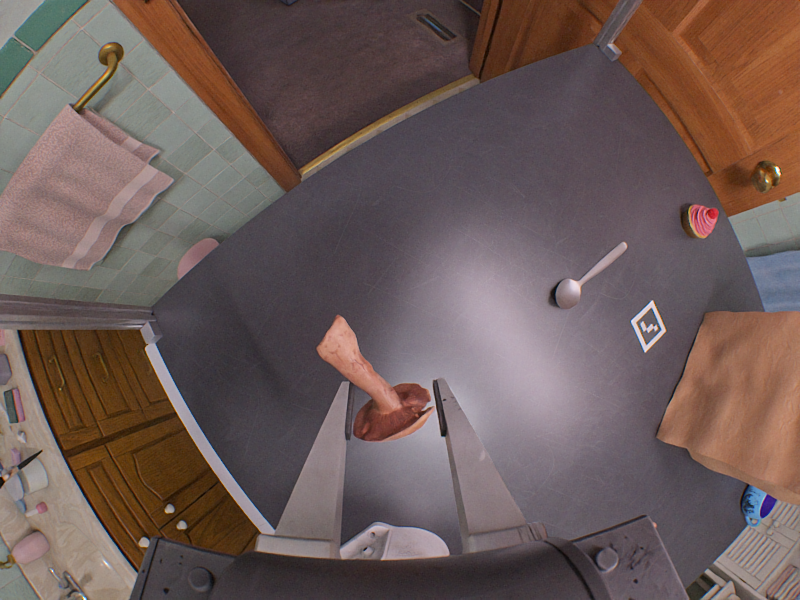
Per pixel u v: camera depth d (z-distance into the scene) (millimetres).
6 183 348
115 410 827
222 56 1433
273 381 489
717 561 772
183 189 866
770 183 361
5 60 200
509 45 974
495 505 96
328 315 491
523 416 478
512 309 485
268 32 1432
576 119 496
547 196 491
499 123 499
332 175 501
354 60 1402
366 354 487
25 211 377
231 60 1428
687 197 485
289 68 1411
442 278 490
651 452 466
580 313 482
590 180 491
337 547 90
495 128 498
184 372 493
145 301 1220
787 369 246
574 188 491
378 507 476
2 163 313
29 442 510
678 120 560
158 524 700
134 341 1115
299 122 1391
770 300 656
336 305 492
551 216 490
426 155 499
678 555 448
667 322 476
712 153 508
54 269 644
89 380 774
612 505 464
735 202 507
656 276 481
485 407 480
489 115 500
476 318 486
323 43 1414
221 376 491
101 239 636
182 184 844
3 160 311
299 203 500
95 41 302
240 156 930
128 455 770
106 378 841
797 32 187
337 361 138
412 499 476
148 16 334
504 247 489
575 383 477
